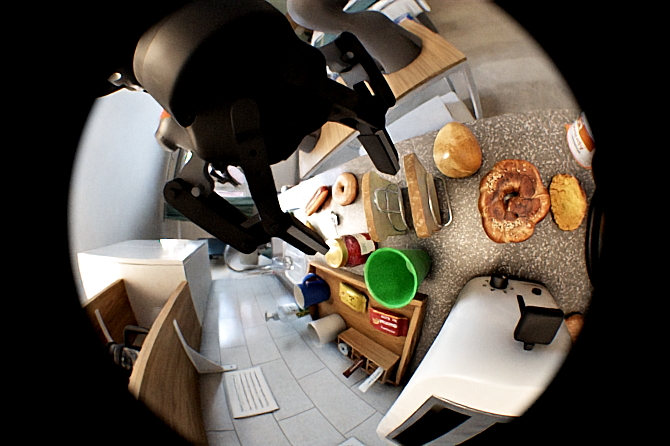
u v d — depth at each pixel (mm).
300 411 159
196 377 144
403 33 224
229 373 217
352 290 354
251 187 60
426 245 238
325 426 122
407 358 216
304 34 1596
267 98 51
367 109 75
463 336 66
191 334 246
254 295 731
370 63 61
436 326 202
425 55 263
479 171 161
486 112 563
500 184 120
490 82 443
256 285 867
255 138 53
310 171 879
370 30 223
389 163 103
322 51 53
